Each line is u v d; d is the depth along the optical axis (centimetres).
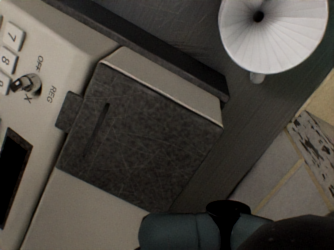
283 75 43.6
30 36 26.6
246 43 34.6
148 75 28.9
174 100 27.2
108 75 25.5
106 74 25.5
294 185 37.6
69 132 28.5
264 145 48.9
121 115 27.1
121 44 33.2
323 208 30.9
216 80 38.2
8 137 31.1
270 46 34.9
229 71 44.0
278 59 33.1
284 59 32.8
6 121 30.8
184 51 43.4
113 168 29.8
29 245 36.8
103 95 26.4
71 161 29.9
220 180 52.8
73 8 32.4
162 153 28.4
